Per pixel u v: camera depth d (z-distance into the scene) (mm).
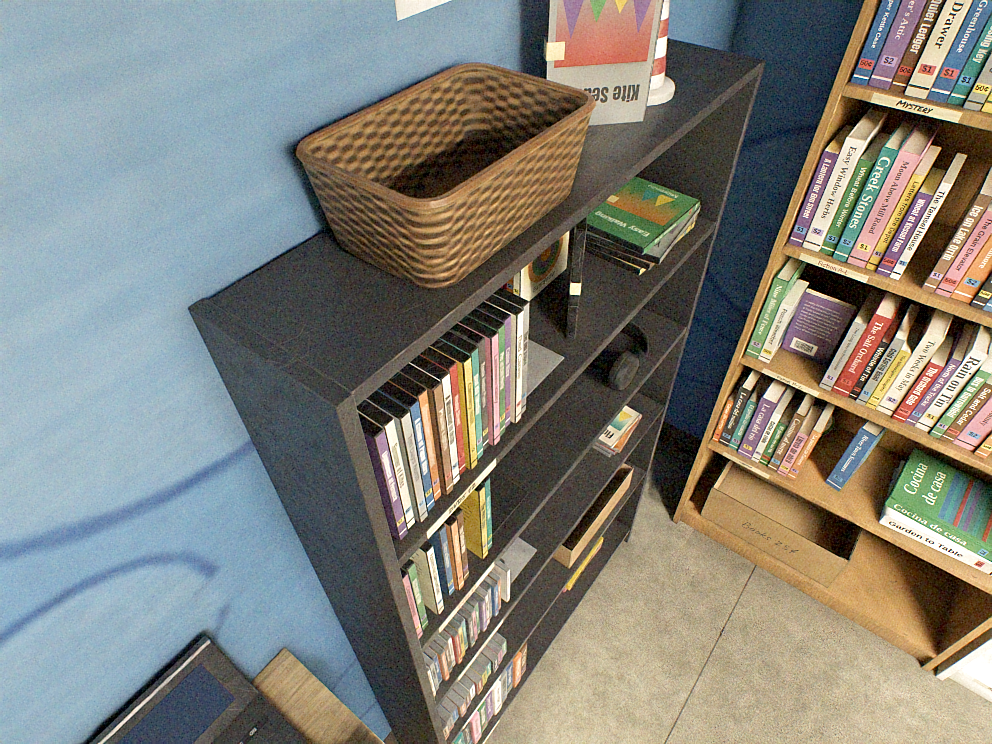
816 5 1235
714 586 1906
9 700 592
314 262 603
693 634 1807
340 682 1182
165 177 493
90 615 626
